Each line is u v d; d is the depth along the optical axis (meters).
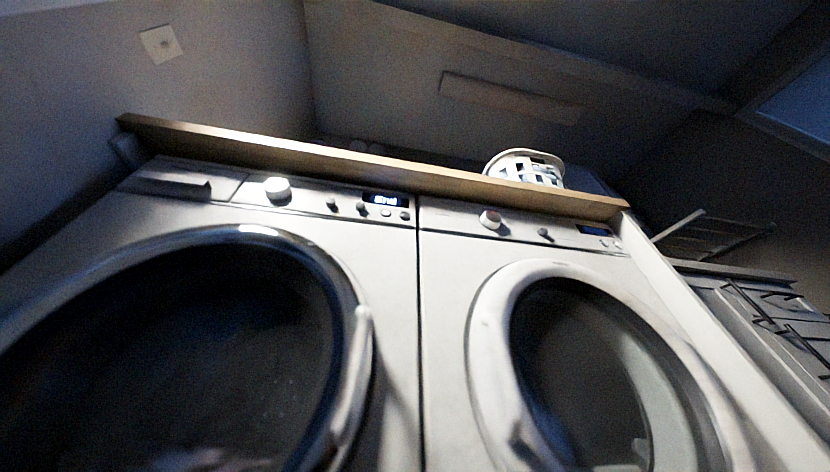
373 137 2.132
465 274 0.549
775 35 1.590
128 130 0.554
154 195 0.510
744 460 0.370
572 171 1.921
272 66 1.182
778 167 1.514
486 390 0.370
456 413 0.371
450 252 0.582
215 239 0.429
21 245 0.418
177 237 0.411
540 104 1.863
